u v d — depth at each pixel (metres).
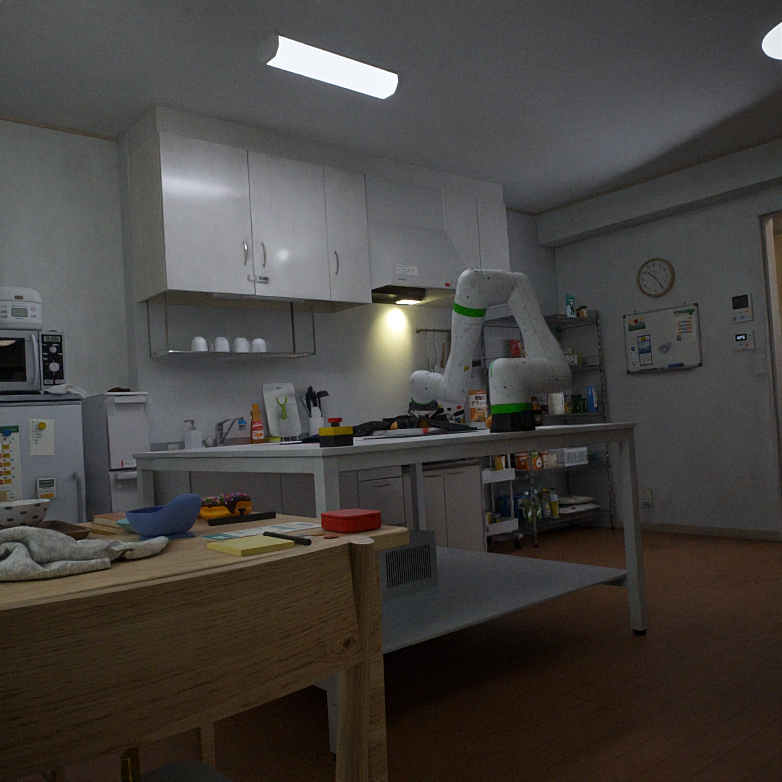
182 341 3.812
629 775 1.774
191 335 3.846
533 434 2.495
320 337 4.361
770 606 3.147
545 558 4.490
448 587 2.827
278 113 3.614
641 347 5.259
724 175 4.586
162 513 1.233
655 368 5.149
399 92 3.467
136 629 0.531
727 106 3.869
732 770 1.767
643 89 3.599
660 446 5.180
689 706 2.157
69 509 2.956
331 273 3.985
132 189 3.671
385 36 2.957
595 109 3.803
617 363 5.426
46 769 0.494
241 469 2.286
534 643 2.840
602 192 5.241
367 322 4.593
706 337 4.907
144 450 3.405
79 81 3.170
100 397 3.353
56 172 3.586
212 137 3.608
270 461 2.154
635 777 1.762
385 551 2.696
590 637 2.871
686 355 5.005
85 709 0.509
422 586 2.799
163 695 0.540
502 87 3.481
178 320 3.806
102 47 2.908
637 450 5.318
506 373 2.505
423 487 4.082
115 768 1.984
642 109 3.840
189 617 0.555
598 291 5.534
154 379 3.705
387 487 3.921
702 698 2.210
